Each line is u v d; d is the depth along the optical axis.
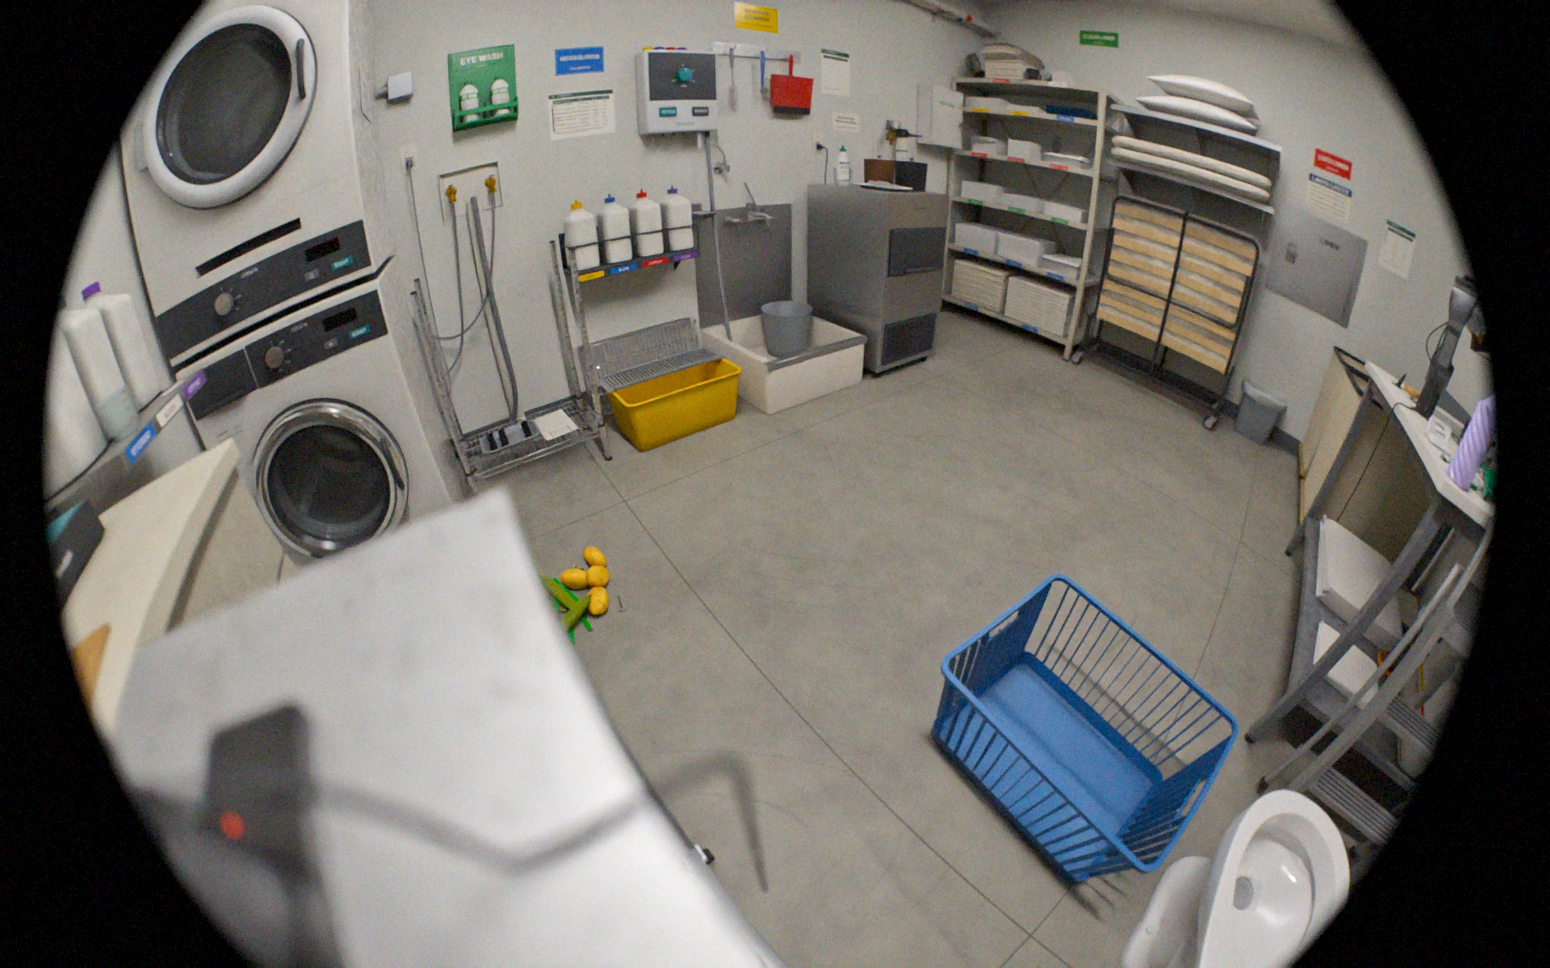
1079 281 2.618
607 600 1.372
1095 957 0.494
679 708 1.121
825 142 2.439
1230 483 1.769
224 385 0.736
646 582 1.473
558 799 0.127
